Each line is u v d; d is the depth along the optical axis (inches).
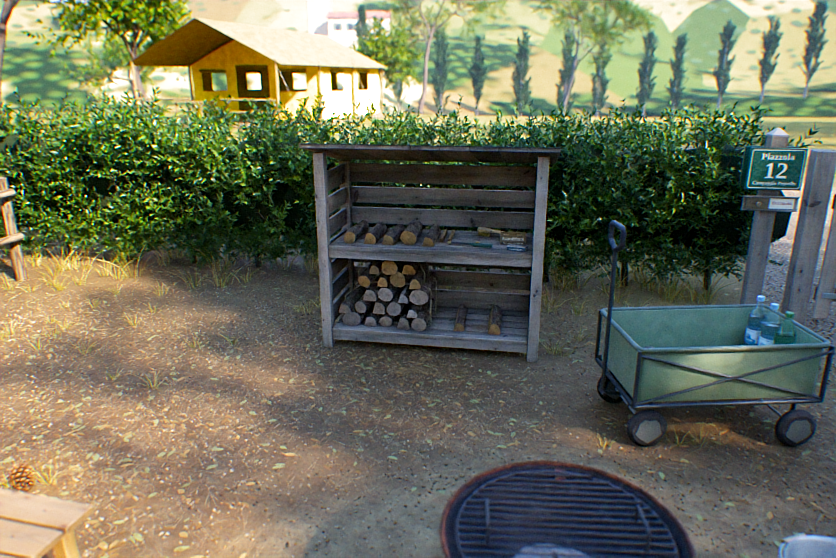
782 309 167.07
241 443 112.18
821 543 74.66
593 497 72.76
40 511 68.15
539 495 74.02
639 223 182.14
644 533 67.64
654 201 173.22
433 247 142.84
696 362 105.50
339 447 110.94
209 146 198.71
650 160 176.42
